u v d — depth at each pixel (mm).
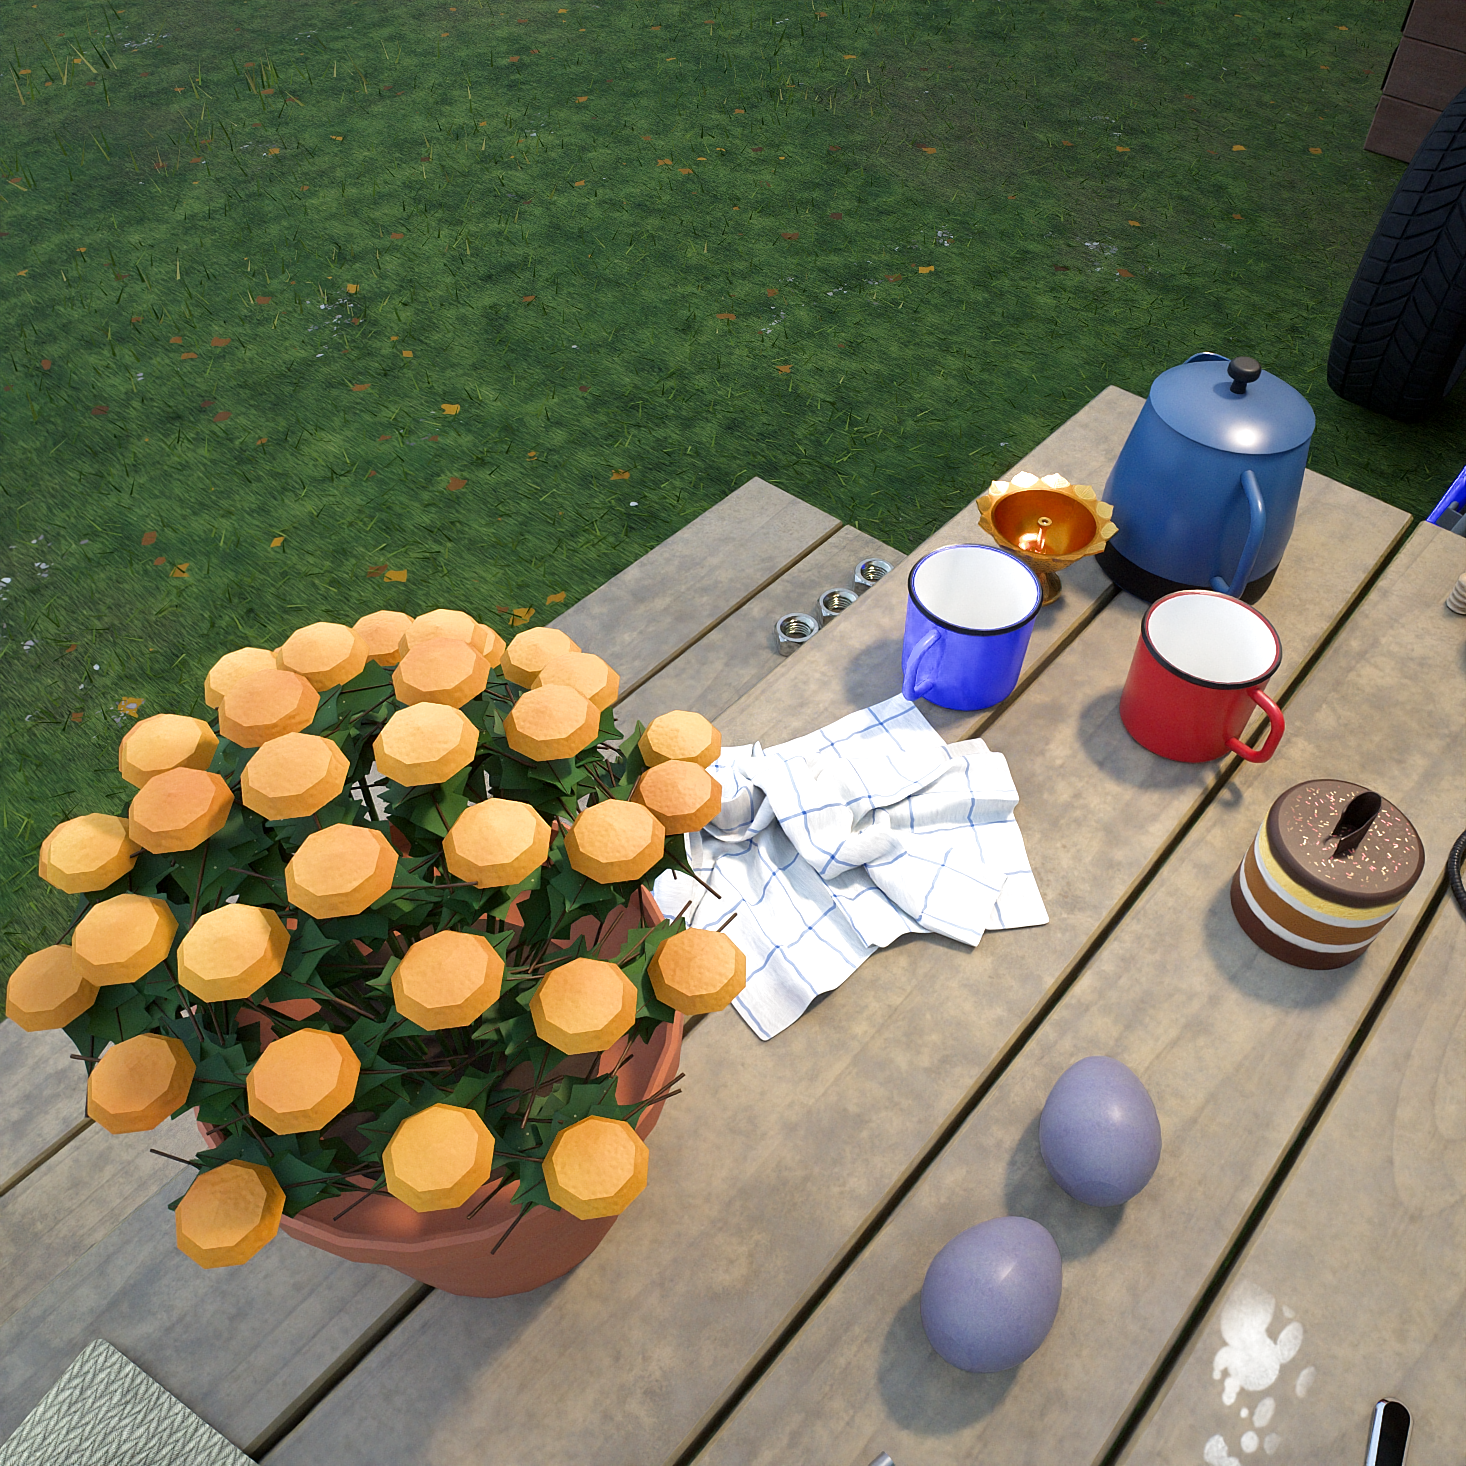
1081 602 893
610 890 389
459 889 367
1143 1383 545
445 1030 526
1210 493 812
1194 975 686
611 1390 546
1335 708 821
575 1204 357
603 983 364
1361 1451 522
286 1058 339
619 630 1324
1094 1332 560
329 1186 368
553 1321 567
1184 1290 571
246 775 357
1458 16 2852
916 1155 619
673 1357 556
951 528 951
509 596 2001
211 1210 344
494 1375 551
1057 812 765
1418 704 822
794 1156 620
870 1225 606
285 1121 331
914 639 800
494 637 518
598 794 447
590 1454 529
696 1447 554
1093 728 811
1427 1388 538
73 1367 547
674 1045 477
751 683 1269
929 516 2142
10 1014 384
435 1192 337
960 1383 546
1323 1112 635
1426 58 2955
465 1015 339
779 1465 525
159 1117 348
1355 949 670
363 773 412
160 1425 531
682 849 432
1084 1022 668
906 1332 562
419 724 368
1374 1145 617
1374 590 900
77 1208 908
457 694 394
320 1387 551
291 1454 528
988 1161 616
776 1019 669
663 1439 532
